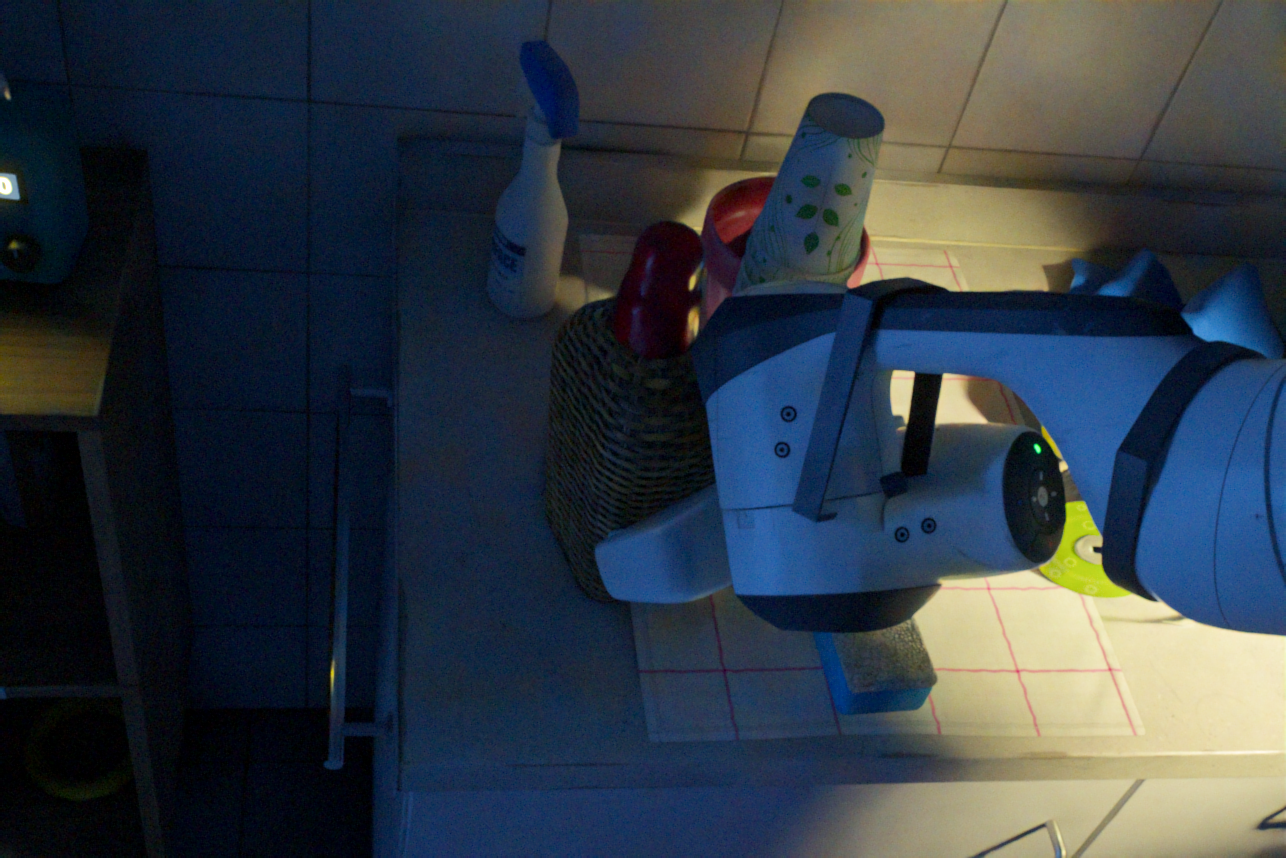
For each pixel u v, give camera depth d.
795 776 1.017
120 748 1.667
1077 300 0.610
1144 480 0.555
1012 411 1.280
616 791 1.047
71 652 1.335
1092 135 1.383
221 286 1.407
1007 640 1.101
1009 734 1.042
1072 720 1.059
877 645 1.023
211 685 1.914
